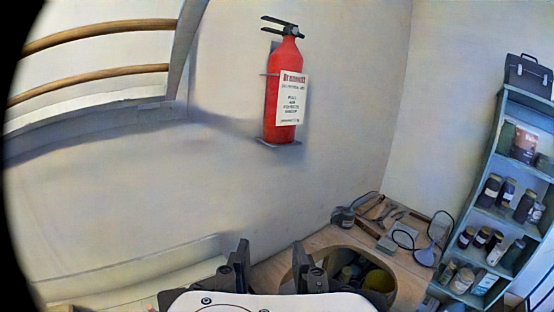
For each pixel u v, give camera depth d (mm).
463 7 682
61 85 66
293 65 409
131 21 82
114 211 264
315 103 637
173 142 353
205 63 344
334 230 934
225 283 85
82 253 181
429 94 1018
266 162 576
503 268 623
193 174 414
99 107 168
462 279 789
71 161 159
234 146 479
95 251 216
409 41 1010
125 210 288
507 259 678
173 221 398
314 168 753
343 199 1019
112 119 218
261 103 493
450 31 804
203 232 478
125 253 292
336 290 100
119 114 228
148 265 338
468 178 932
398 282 641
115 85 202
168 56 266
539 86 418
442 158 1038
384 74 904
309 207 819
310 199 804
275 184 633
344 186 977
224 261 508
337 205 994
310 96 610
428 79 998
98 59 150
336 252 1067
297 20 460
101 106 170
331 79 649
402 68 1042
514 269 576
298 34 420
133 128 270
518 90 476
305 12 464
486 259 708
